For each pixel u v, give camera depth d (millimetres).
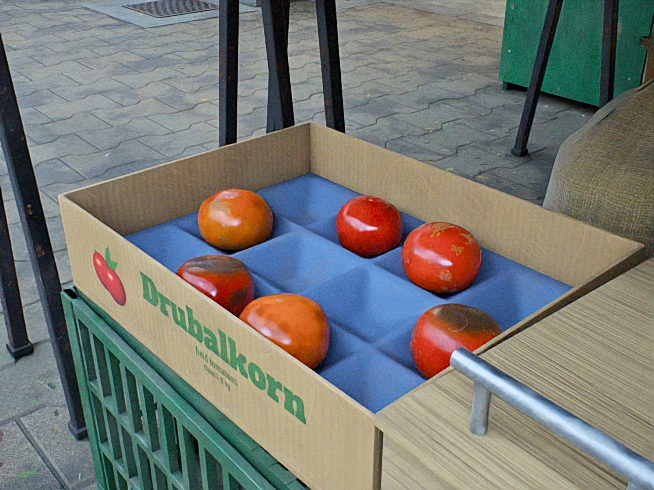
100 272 655
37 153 1797
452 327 539
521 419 398
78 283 711
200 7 3351
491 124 1968
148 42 2782
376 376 555
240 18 3151
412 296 645
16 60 2557
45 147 1832
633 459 315
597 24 1930
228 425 547
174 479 638
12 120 791
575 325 475
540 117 2018
